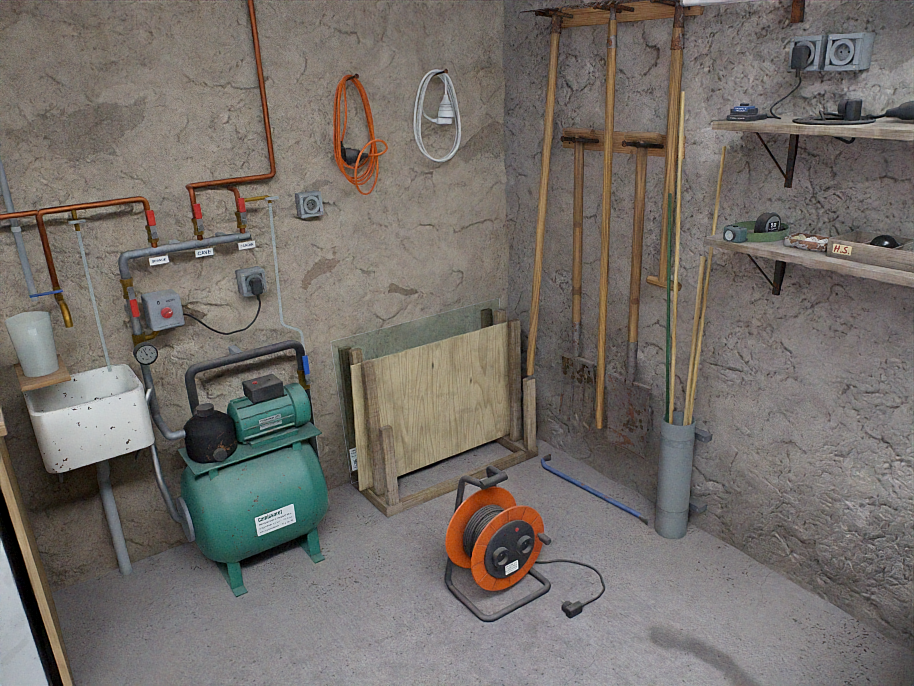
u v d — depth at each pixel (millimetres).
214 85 2314
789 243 1889
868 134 1606
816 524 2222
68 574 2474
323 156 2586
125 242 2294
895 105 1766
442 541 2635
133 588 2468
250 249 2528
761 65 2017
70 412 2058
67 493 2399
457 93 2827
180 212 2358
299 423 2471
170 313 2289
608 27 2312
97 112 2152
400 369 2789
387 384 2779
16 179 2077
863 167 1857
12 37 1986
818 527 2218
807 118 1802
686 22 2176
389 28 2590
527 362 2900
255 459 2394
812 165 1959
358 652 2154
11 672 1820
